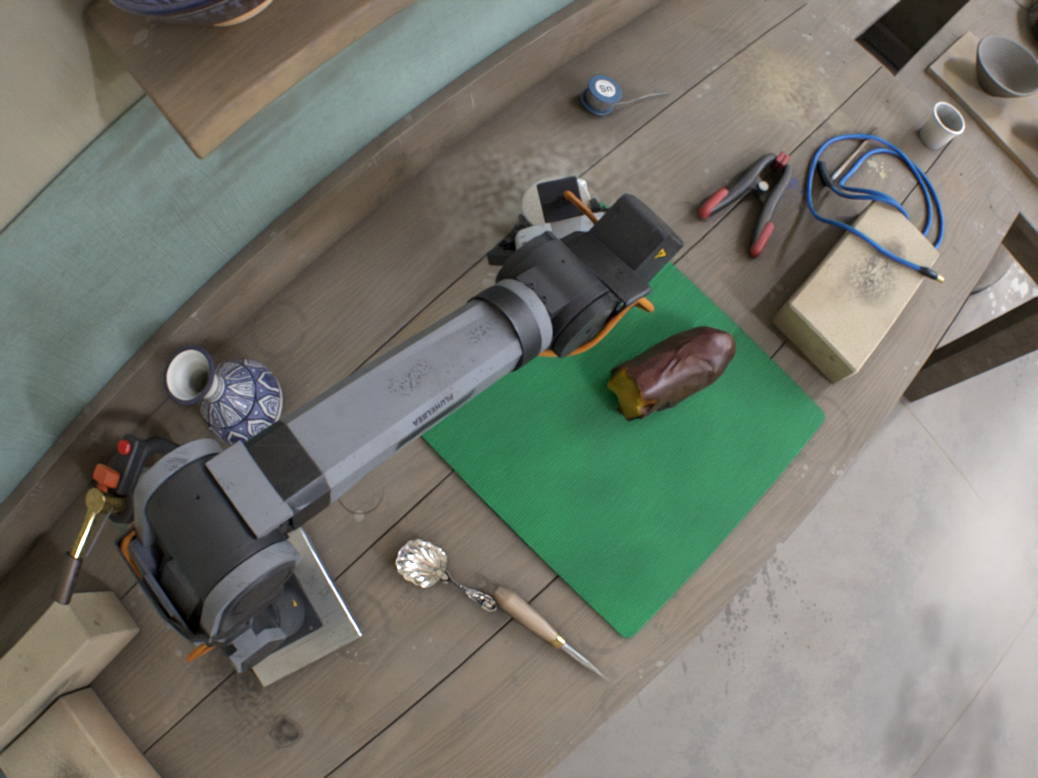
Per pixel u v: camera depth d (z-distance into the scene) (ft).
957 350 4.358
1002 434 5.263
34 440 1.954
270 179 2.069
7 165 1.197
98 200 1.509
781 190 2.591
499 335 1.359
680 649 2.252
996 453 5.221
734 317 2.539
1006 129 3.093
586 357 2.478
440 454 2.391
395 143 2.358
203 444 1.078
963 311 5.243
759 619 4.911
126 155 1.480
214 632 1.070
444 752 2.155
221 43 1.029
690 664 4.831
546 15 2.473
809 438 2.416
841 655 4.827
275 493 1.059
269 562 1.008
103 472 1.800
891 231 2.416
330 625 2.206
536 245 1.478
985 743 4.590
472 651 2.248
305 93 1.866
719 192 2.579
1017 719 4.634
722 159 2.704
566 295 1.437
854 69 2.863
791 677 4.793
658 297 2.536
